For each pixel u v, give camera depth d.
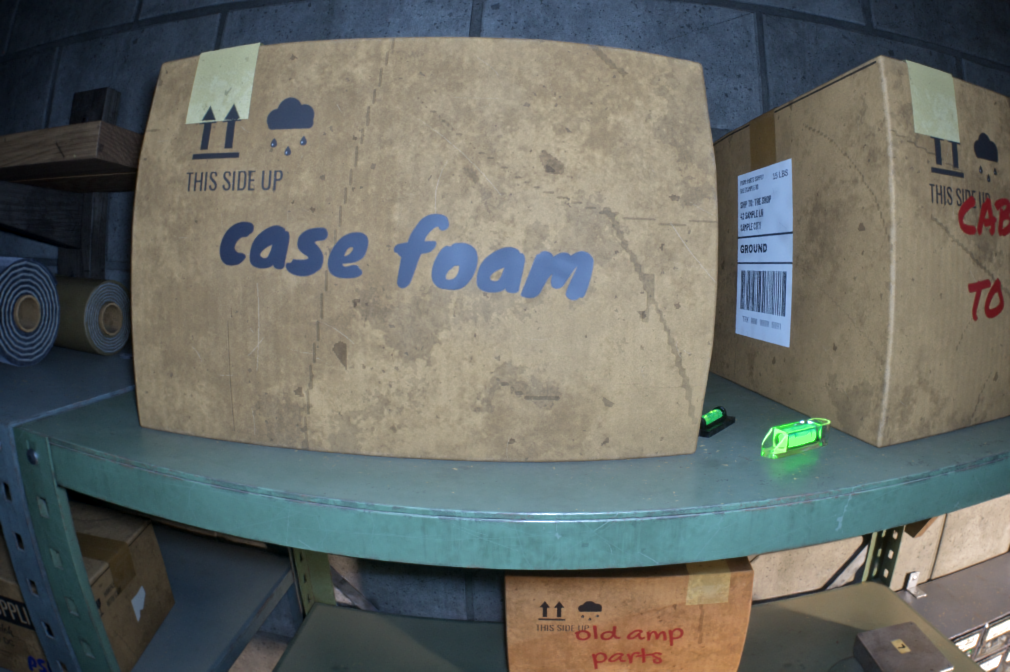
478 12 0.700
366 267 0.285
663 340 0.302
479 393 0.291
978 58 0.760
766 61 0.723
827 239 0.363
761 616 0.658
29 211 0.486
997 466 0.247
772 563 0.711
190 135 0.269
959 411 0.302
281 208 0.278
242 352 0.273
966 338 0.303
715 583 0.493
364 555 0.222
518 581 0.494
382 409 0.285
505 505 0.235
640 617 0.495
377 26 0.684
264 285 0.276
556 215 0.296
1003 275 0.312
